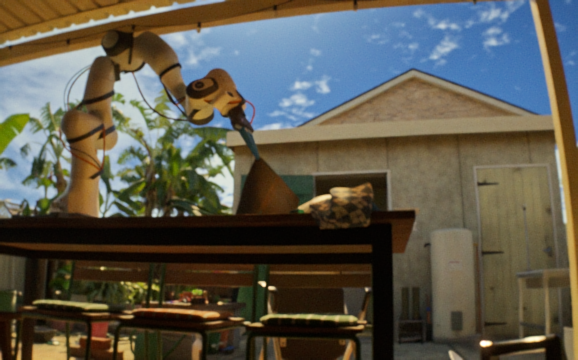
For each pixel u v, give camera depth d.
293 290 2.378
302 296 2.381
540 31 2.572
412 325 5.289
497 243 5.250
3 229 1.255
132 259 1.961
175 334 3.446
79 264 2.310
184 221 1.048
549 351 1.020
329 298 2.420
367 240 1.002
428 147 5.715
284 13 3.035
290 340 2.291
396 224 1.014
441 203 5.525
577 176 2.321
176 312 1.710
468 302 4.774
